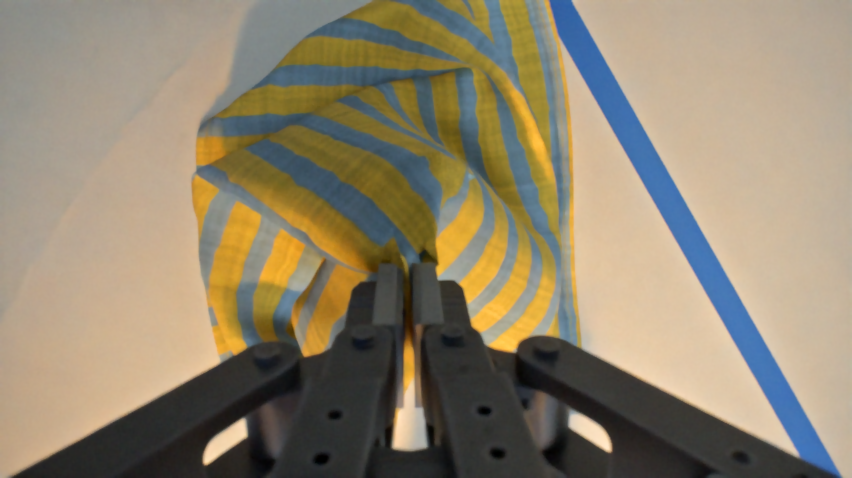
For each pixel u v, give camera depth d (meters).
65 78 0.255
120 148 0.259
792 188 0.282
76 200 0.259
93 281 0.262
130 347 0.265
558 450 0.111
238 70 0.260
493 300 0.219
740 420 0.288
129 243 0.262
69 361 0.263
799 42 0.278
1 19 0.252
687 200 0.279
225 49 0.259
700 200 0.279
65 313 0.262
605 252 0.278
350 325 0.129
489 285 0.212
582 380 0.100
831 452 0.293
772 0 0.276
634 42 0.272
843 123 0.282
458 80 0.259
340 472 0.073
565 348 0.110
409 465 0.082
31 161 0.257
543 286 0.234
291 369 0.105
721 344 0.285
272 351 0.106
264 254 0.238
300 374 0.109
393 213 0.165
